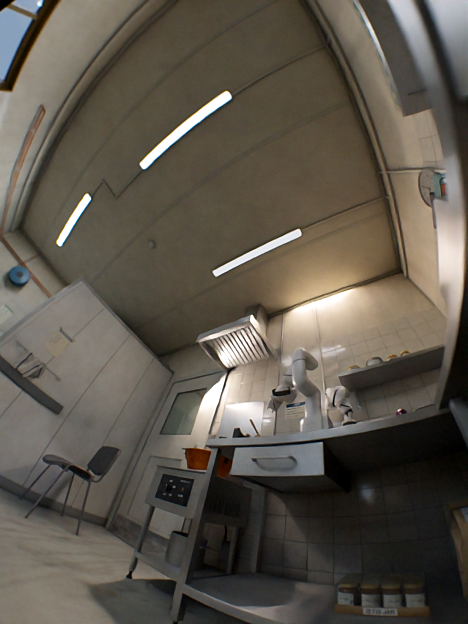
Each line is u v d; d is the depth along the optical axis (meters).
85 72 0.985
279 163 1.753
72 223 2.247
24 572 0.289
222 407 2.068
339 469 0.866
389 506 0.817
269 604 0.417
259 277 2.632
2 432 1.021
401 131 0.977
